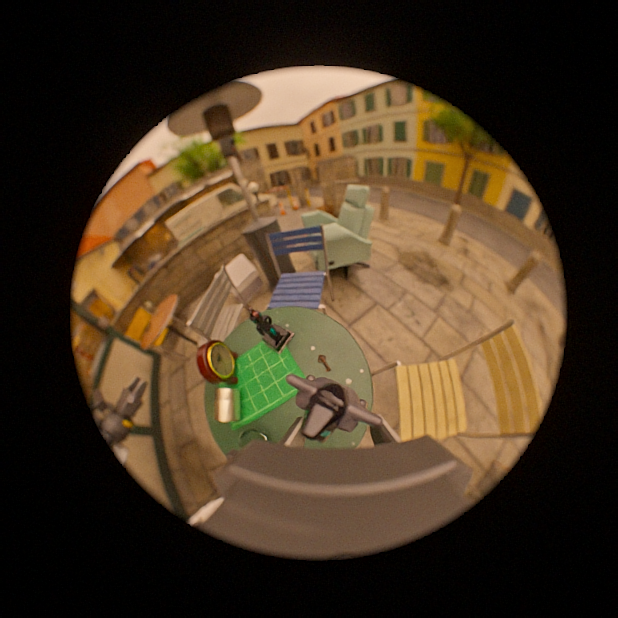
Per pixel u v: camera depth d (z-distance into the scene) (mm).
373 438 78
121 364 609
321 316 466
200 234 1468
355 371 343
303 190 4016
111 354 506
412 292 1313
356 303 1354
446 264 1496
